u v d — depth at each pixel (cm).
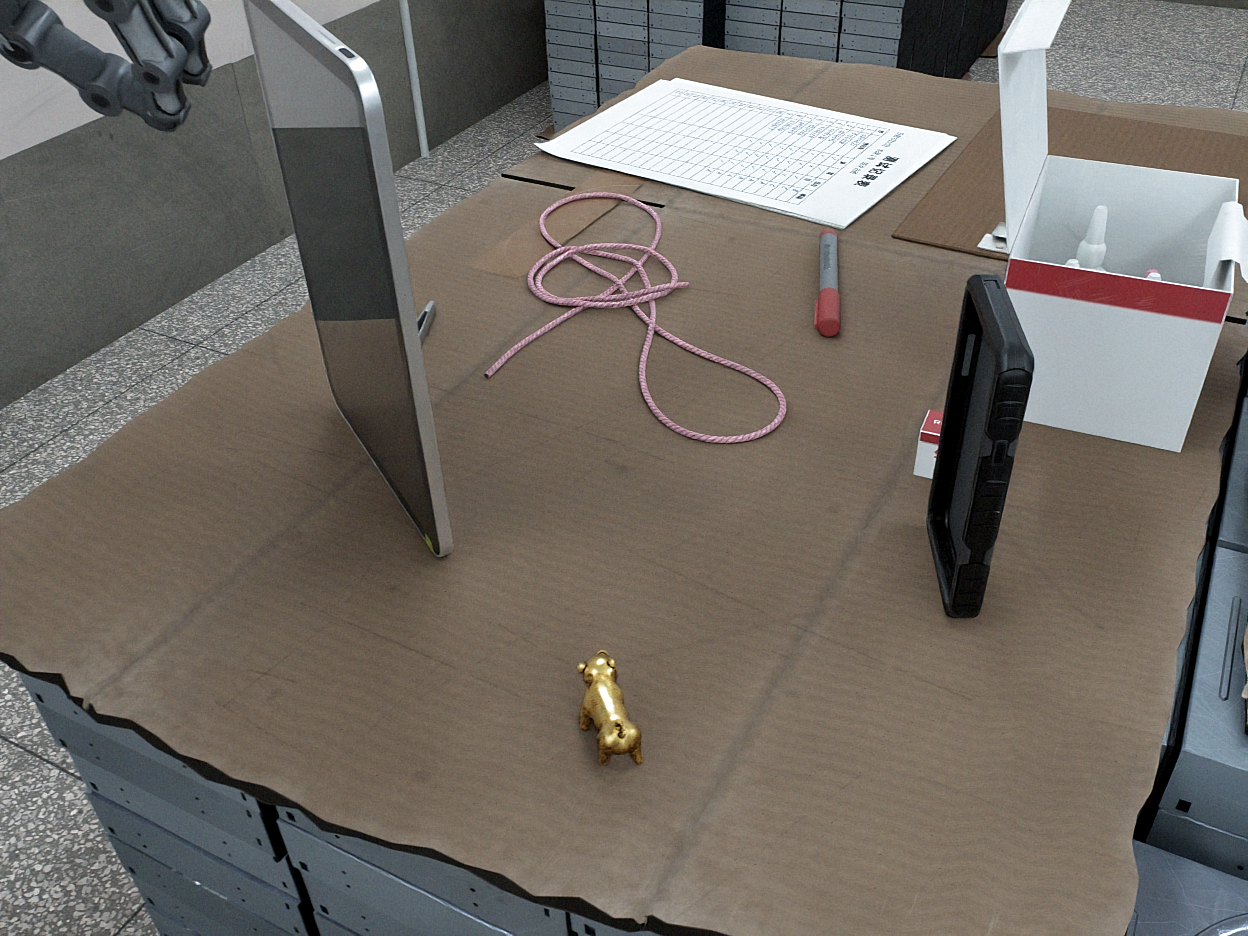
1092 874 42.9
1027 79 62.8
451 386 70.7
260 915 65.8
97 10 41.3
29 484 225.7
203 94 273.1
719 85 112.5
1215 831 49.8
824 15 315.9
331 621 54.6
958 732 48.3
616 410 67.8
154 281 274.9
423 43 340.4
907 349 72.7
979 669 51.1
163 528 60.5
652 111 106.3
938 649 52.1
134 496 62.8
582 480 62.5
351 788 46.8
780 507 60.4
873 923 41.5
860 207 88.5
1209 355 59.4
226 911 68.2
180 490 63.1
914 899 42.2
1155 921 46.3
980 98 107.4
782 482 62.1
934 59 351.0
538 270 82.4
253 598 56.0
